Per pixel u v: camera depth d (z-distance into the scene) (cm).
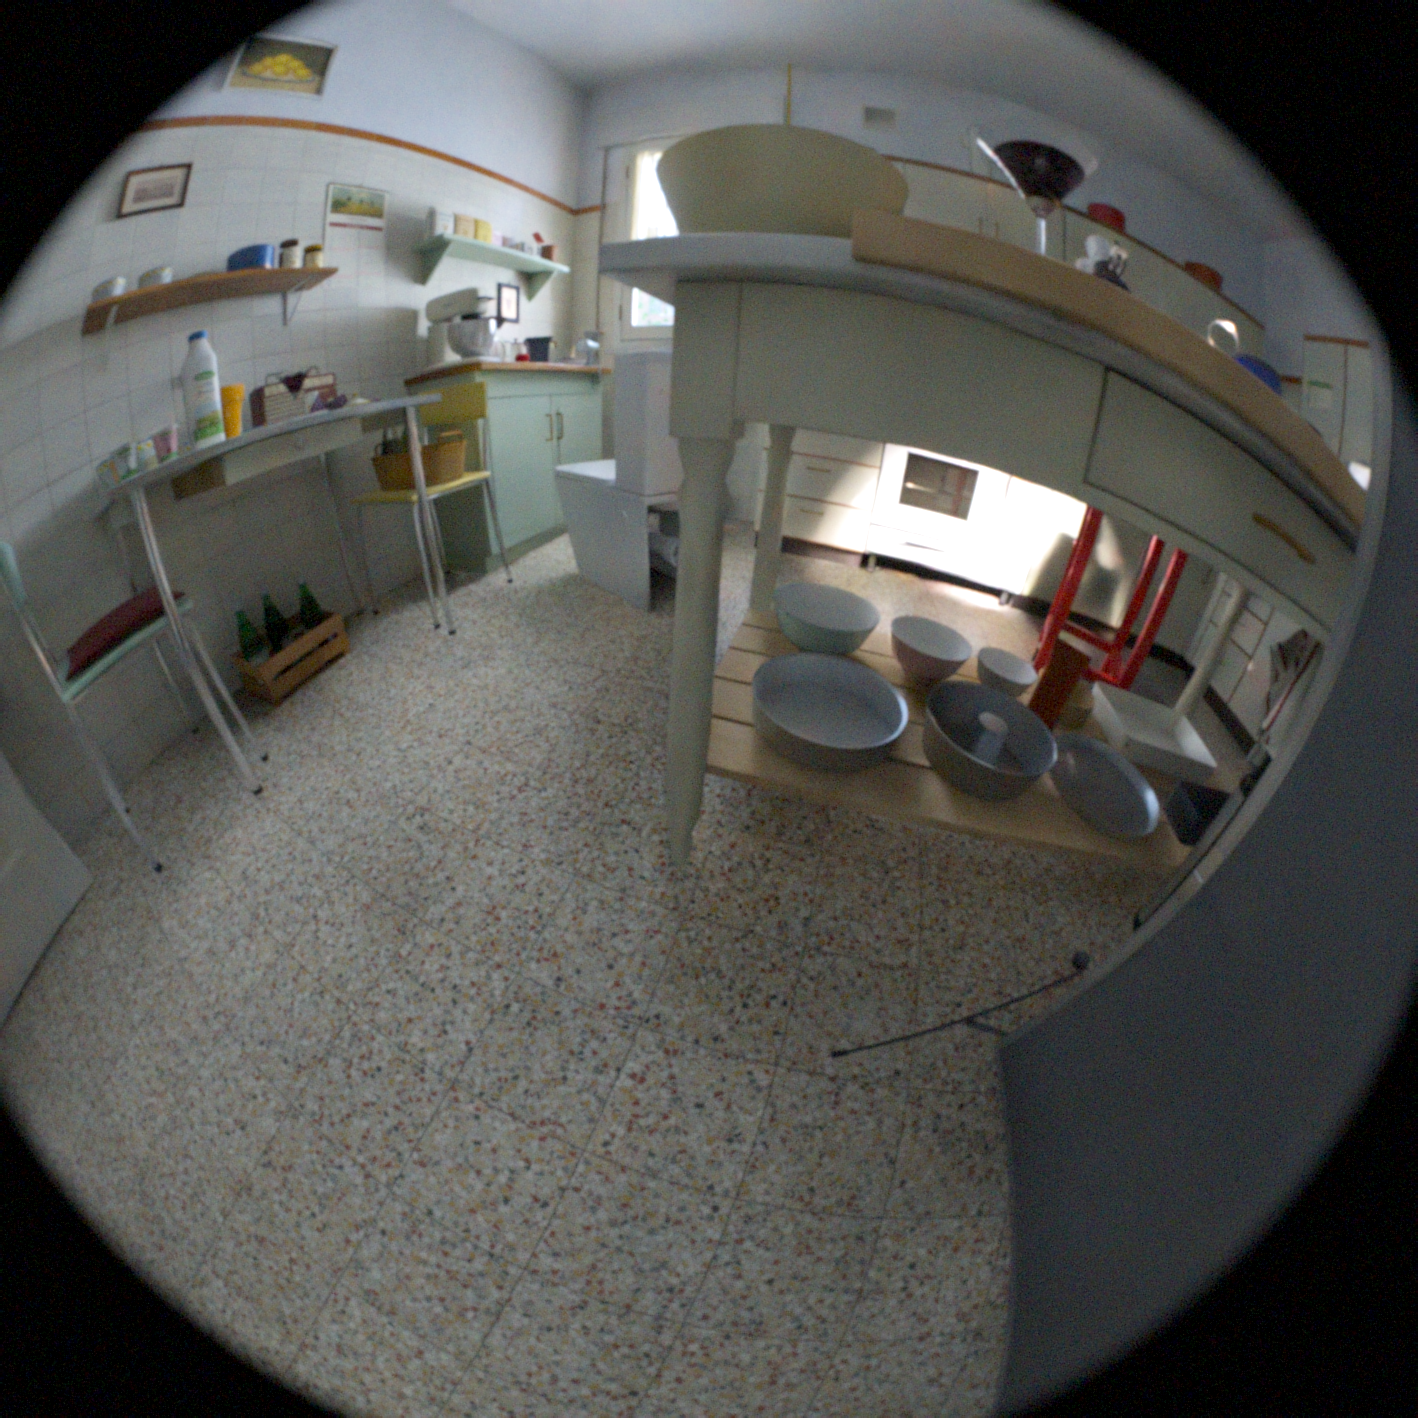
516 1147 38.7
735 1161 39.4
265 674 98.0
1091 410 23.6
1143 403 20.5
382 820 79.6
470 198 111.9
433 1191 30.8
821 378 31.3
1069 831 53.8
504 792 88.9
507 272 157.9
